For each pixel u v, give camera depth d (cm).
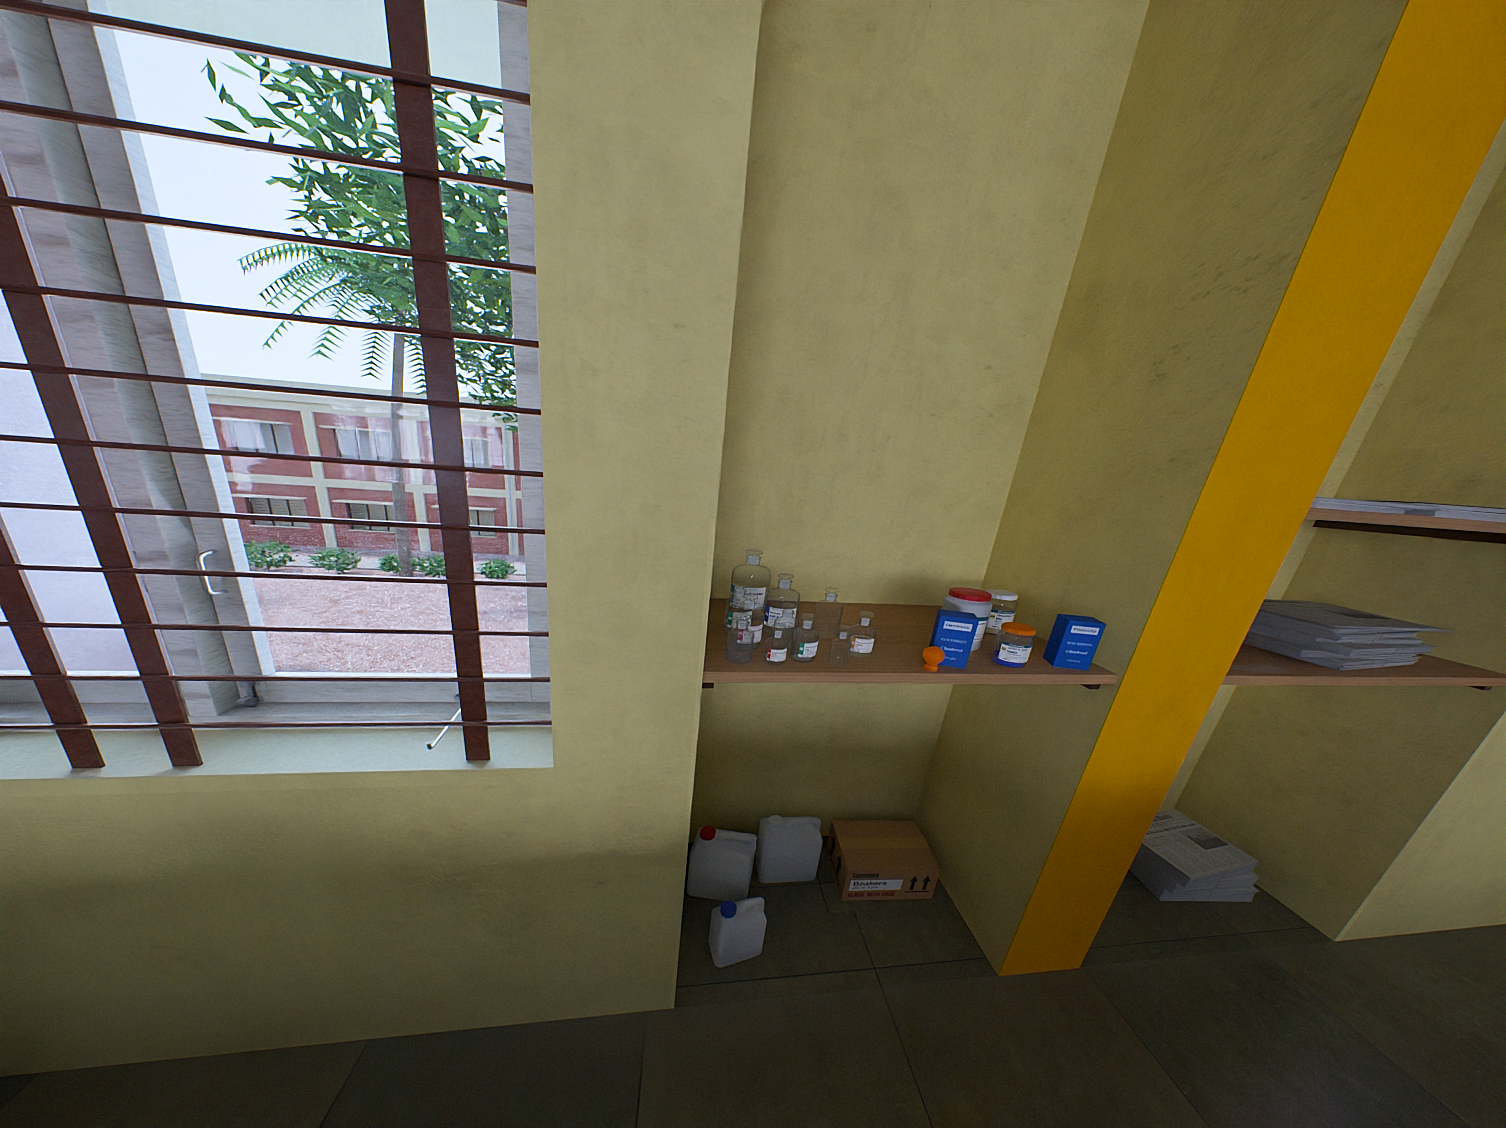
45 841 80.5
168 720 78.9
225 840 85.0
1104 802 112.6
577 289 63.7
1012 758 131.3
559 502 72.8
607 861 98.5
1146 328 100.3
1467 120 71.3
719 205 62.7
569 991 110.4
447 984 104.4
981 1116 101.3
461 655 81.8
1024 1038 116.5
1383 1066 116.1
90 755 79.1
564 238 61.6
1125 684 100.7
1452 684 116.6
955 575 147.7
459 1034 109.0
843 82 102.5
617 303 64.9
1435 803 131.5
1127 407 103.5
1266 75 81.4
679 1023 114.3
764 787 166.4
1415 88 68.9
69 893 84.4
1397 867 139.8
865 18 99.4
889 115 105.6
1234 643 100.9
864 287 116.7
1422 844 137.4
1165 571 92.8
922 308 120.1
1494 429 126.0
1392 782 139.6
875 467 132.5
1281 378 81.6
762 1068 106.8
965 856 149.0
